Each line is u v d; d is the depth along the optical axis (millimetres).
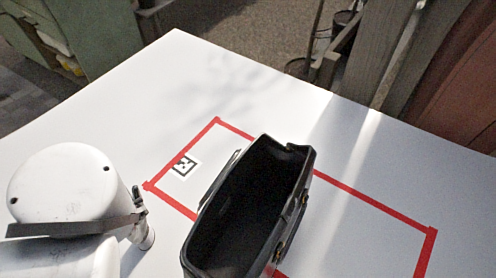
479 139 1189
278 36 3012
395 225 822
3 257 283
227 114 1090
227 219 794
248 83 1198
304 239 798
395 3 944
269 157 806
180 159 963
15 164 953
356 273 744
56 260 284
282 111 1099
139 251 779
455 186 899
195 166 945
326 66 1495
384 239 797
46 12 1790
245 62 1284
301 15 3268
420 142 1005
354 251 778
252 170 837
